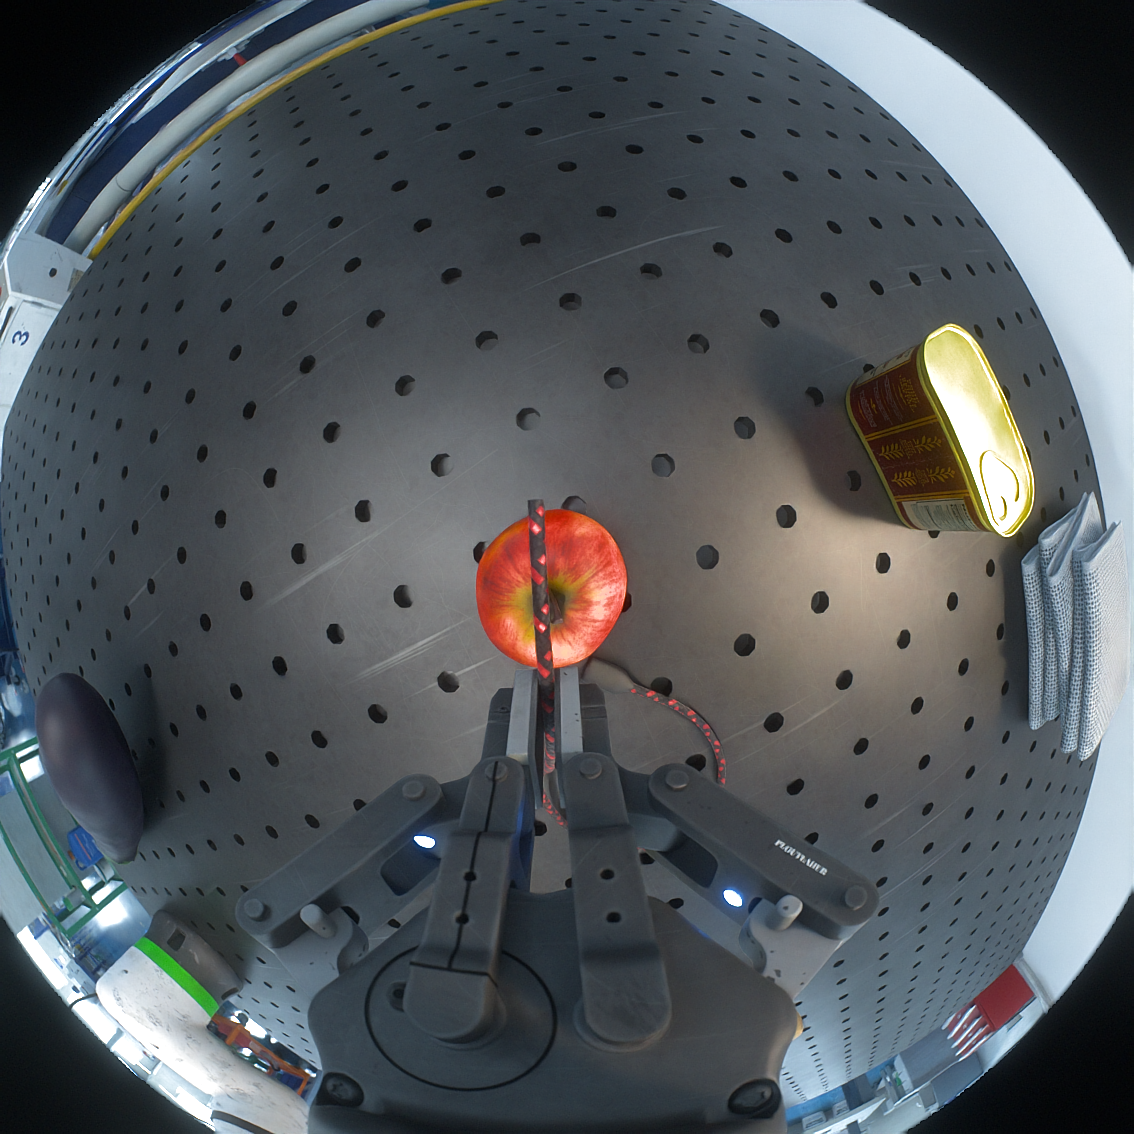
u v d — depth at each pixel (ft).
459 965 0.170
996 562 0.732
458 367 0.759
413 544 0.792
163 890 0.978
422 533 0.790
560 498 0.773
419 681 0.815
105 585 0.851
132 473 0.814
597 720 0.397
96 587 0.855
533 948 0.201
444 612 0.801
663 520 0.768
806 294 0.709
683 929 0.205
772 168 0.672
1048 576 0.595
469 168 0.711
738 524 0.762
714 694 0.791
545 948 0.201
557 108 0.680
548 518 0.619
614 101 0.669
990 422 0.464
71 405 0.812
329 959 0.195
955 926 0.836
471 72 0.664
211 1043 0.536
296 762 0.850
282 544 0.806
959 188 0.596
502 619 0.601
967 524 0.541
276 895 0.213
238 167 0.713
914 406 0.530
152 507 0.818
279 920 0.195
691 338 0.755
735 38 0.575
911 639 0.762
